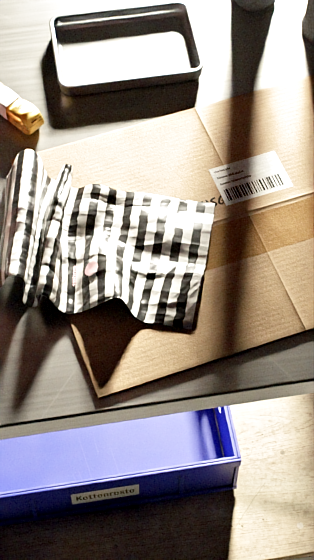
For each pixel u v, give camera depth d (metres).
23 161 1.099
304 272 1.085
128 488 1.604
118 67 1.231
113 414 1.018
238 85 1.221
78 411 1.010
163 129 1.183
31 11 1.284
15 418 1.006
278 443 1.716
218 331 1.050
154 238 1.100
